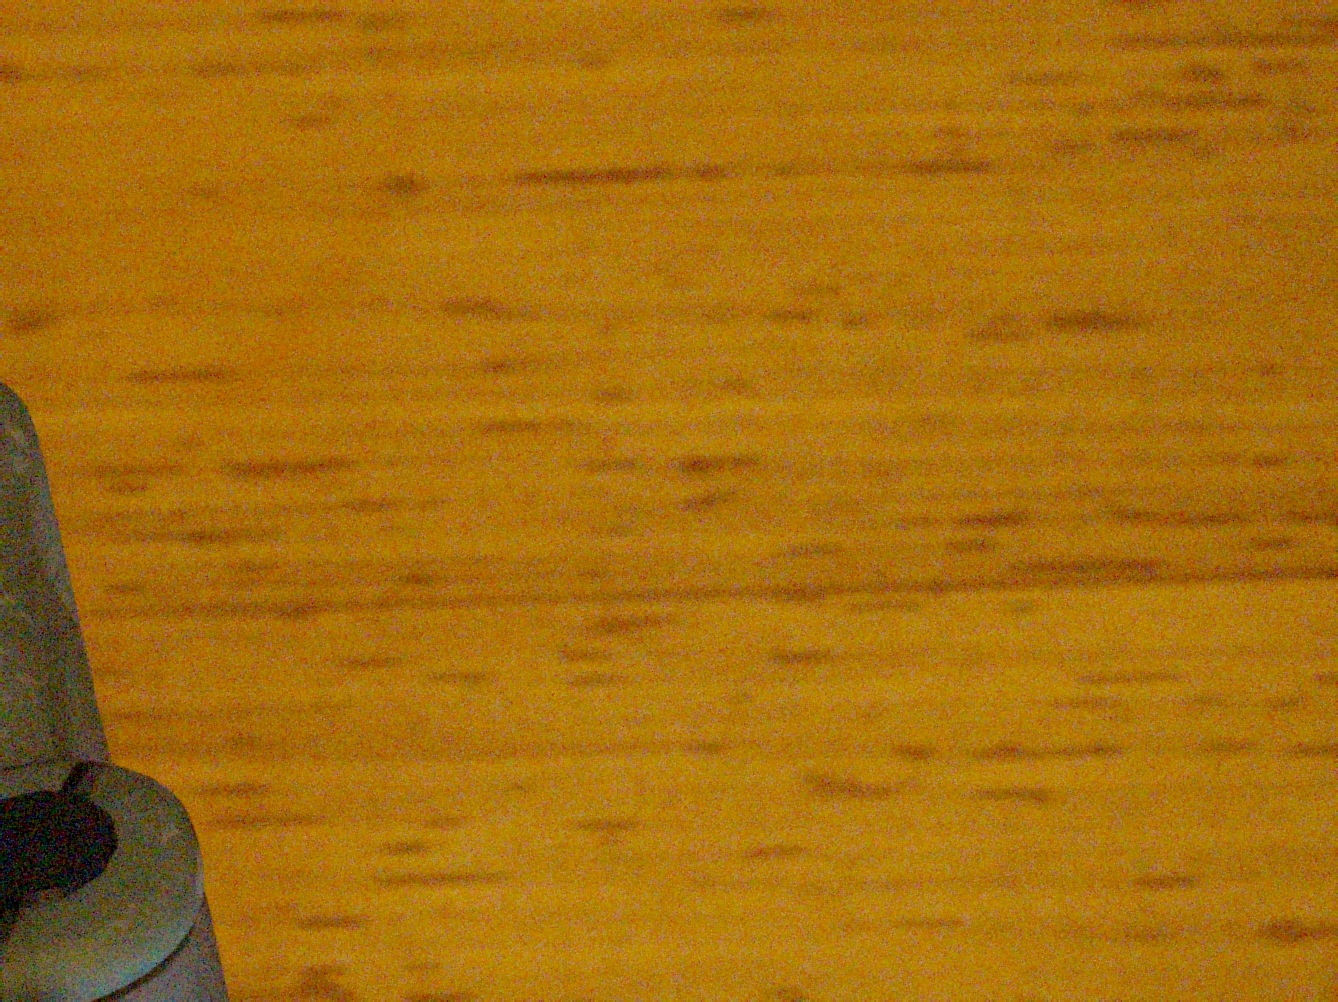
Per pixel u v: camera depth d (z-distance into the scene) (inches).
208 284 15.03
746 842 15.74
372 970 15.74
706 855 15.74
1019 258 15.25
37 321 15.01
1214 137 15.20
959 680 15.65
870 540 15.48
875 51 15.02
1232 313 15.37
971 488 15.46
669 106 15.00
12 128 14.82
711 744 15.63
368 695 15.47
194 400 15.13
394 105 14.92
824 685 15.61
